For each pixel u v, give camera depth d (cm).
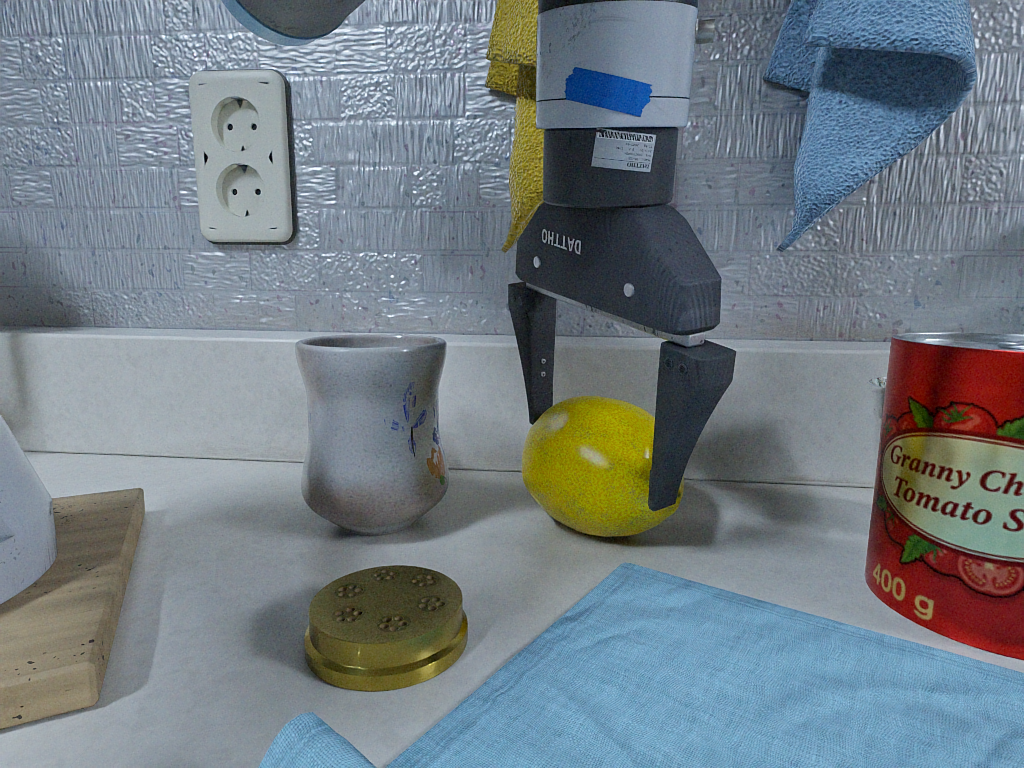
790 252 44.0
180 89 47.1
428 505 31.7
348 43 45.1
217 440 45.0
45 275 51.0
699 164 43.7
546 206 29.2
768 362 39.6
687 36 23.2
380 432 29.9
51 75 48.1
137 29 46.7
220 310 49.8
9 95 48.7
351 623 21.2
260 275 48.9
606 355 40.7
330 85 45.8
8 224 50.6
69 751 17.7
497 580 27.6
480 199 45.9
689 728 18.5
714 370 23.3
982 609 22.7
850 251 43.5
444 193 46.1
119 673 21.1
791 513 35.8
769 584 27.5
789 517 35.2
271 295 49.0
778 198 43.5
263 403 44.1
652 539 32.1
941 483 23.3
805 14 40.9
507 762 17.1
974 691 20.4
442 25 44.1
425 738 18.0
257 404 44.2
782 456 40.5
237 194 47.8
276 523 33.8
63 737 18.2
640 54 22.5
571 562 29.4
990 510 22.1
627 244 24.7
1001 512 21.9
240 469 43.1
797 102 42.3
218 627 23.8
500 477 41.8
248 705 19.5
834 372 39.2
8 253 51.0
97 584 23.8
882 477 26.2
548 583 27.4
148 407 45.2
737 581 27.7
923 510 23.9
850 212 43.1
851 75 38.4
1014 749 17.9
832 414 39.7
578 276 28.0
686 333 23.7
